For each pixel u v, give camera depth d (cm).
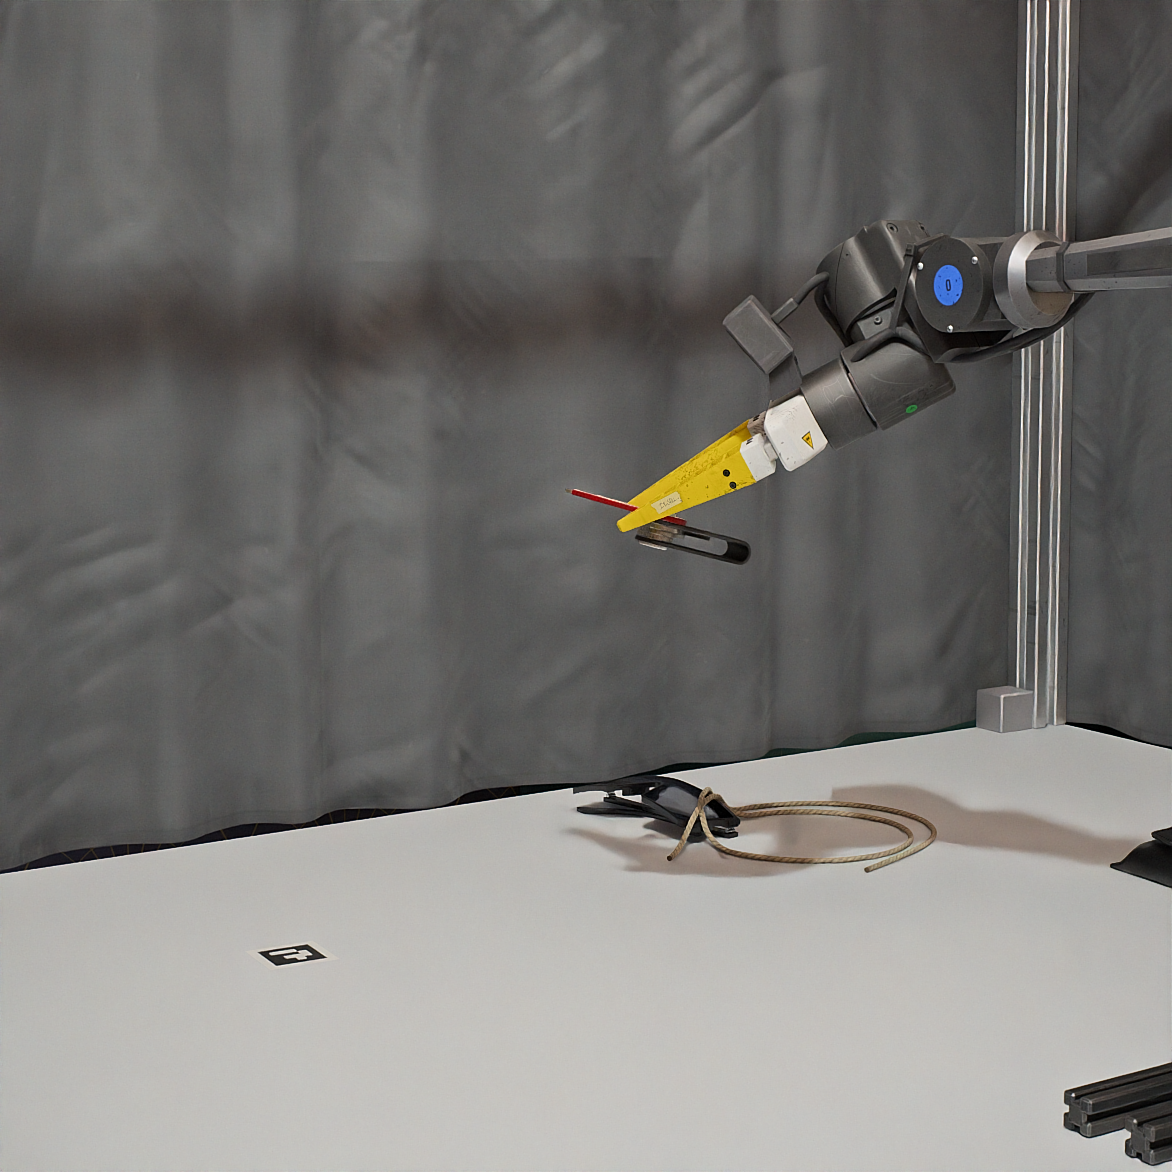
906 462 216.9
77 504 176.3
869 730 220.4
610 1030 137.5
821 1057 132.6
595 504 198.4
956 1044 134.5
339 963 150.8
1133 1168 116.3
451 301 189.8
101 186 174.1
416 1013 140.8
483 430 194.2
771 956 151.4
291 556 184.6
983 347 142.3
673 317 202.6
